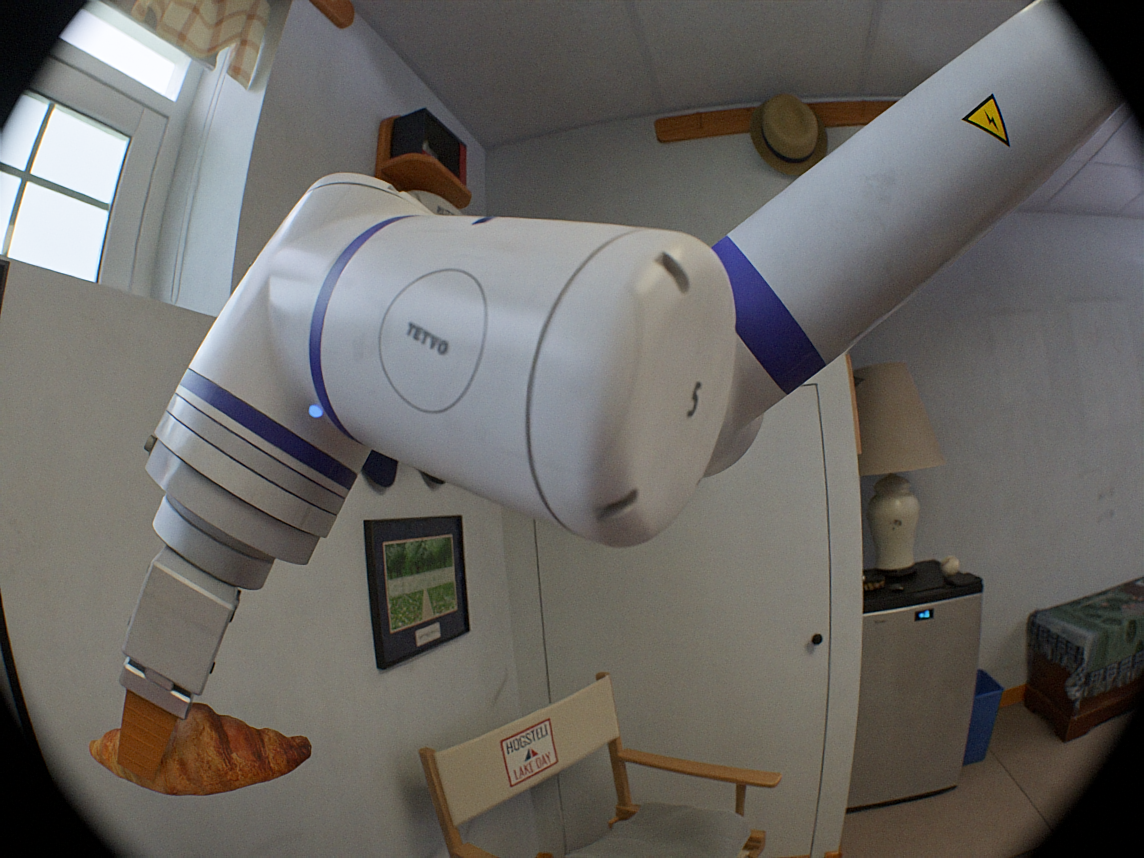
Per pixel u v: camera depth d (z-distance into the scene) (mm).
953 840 1063
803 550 1318
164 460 193
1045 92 172
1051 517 1844
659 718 1373
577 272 148
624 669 1413
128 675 156
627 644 1417
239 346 204
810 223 238
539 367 142
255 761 205
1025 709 1674
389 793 848
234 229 697
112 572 453
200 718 202
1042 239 1926
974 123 194
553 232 165
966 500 1991
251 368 202
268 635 681
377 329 173
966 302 2047
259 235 742
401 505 1078
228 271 690
